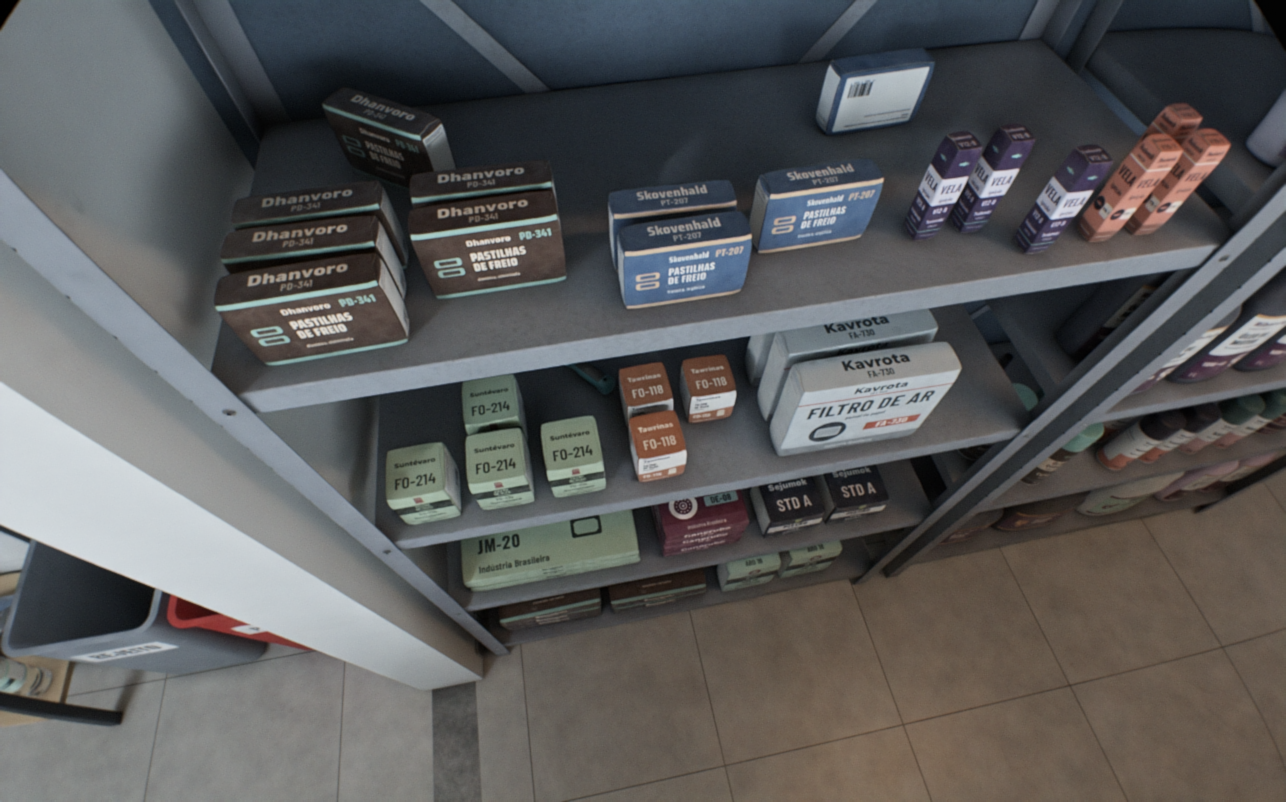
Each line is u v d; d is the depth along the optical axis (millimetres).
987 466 976
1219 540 1636
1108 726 1402
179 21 581
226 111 661
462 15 622
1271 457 1445
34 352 383
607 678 1466
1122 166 521
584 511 823
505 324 521
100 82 481
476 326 520
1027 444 996
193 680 1465
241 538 588
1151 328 678
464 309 530
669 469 817
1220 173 641
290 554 661
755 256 562
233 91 621
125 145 502
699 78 717
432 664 1222
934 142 652
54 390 394
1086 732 1396
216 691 1452
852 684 1455
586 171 628
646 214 497
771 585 1481
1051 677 1459
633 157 639
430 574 1175
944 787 1342
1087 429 1063
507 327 519
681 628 1527
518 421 808
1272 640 1495
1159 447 1201
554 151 645
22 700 1175
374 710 1430
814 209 528
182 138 586
